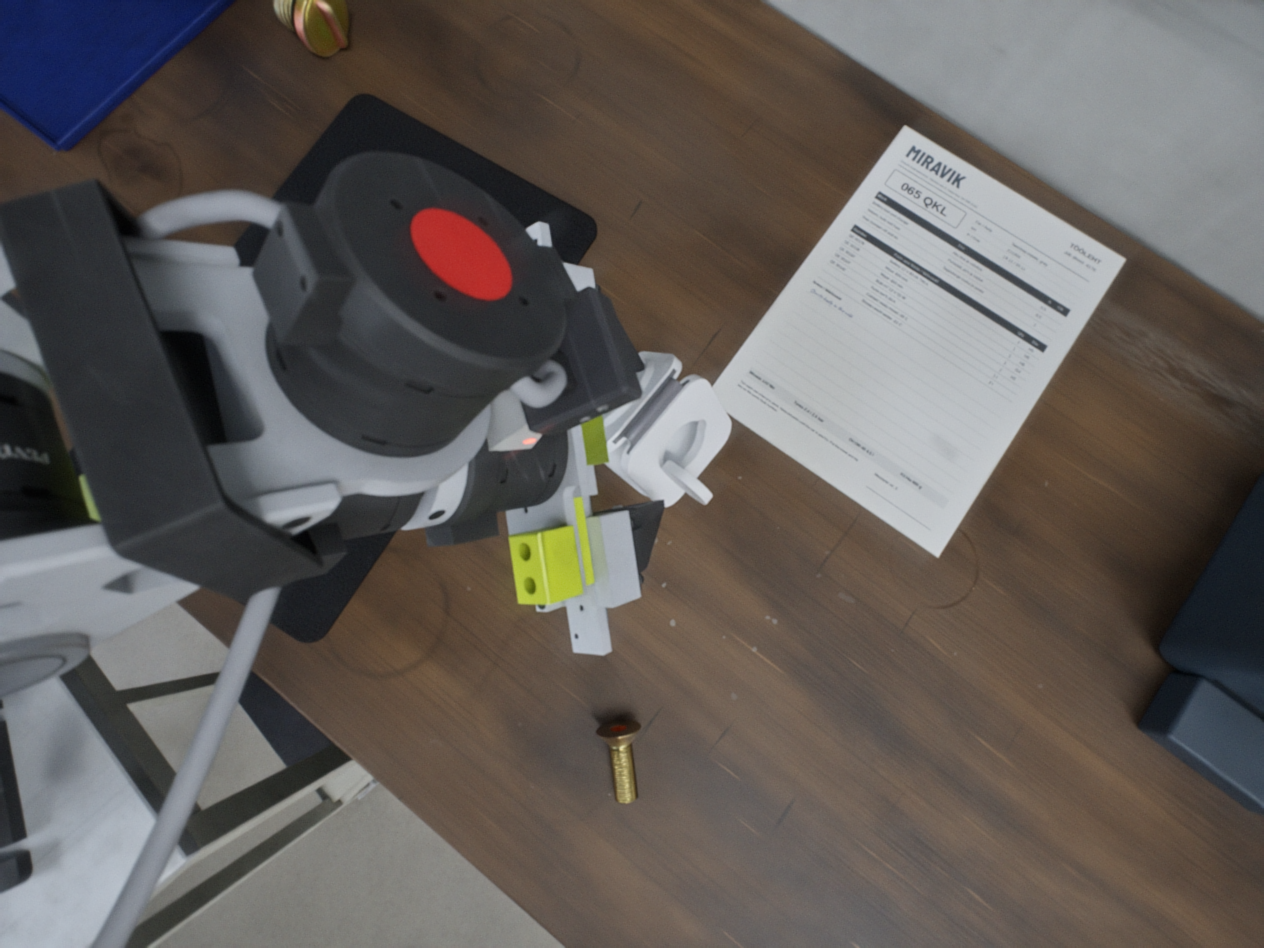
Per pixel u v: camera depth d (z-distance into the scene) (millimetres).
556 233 508
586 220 510
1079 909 422
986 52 477
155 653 1315
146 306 127
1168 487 476
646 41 548
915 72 526
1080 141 486
